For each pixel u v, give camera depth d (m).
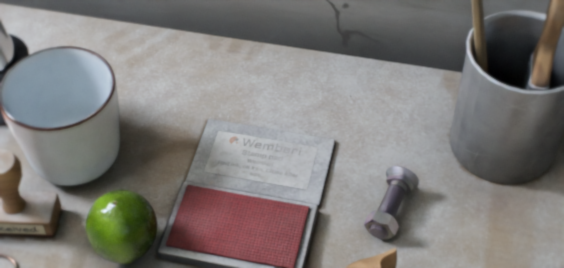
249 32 0.863
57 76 0.729
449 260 0.679
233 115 0.778
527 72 0.695
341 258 0.682
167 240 0.678
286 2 0.824
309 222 0.690
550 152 0.710
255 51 0.830
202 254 0.673
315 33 0.844
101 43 0.840
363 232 0.697
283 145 0.749
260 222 0.687
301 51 0.829
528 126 0.671
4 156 0.653
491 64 0.736
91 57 0.709
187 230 0.684
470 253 0.683
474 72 0.667
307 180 0.725
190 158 0.748
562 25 0.637
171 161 0.746
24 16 0.866
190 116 0.778
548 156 0.713
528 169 0.711
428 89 0.795
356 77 0.806
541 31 0.703
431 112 0.777
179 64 0.820
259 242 0.676
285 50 0.830
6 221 0.683
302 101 0.788
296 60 0.821
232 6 0.843
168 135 0.765
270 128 0.768
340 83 0.801
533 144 0.688
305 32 0.846
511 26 0.706
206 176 0.729
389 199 0.694
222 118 0.776
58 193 0.726
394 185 0.702
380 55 0.846
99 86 0.727
